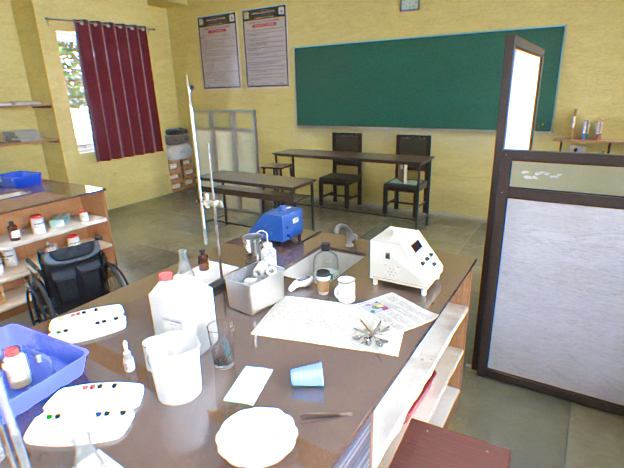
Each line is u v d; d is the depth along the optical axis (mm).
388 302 1856
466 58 5564
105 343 1615
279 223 2485
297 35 6750
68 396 1332
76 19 6093
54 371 1454
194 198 7594
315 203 7022
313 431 1173
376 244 1946
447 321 2214
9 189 4358
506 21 5228
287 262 2315
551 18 4983
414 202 5905
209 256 2431
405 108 6169
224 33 7452
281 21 6812
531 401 2545
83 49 6228
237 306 1807
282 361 1479
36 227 3819
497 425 2376
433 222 5884
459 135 5903
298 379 1329
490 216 2510
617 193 2125
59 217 4125
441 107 5904
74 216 4405
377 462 1416
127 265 4743
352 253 2454
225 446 1093
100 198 4288
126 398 1317
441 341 2044
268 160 7754
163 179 7855
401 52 5974
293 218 2563
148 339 1460
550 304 2441
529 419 2409
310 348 1548
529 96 3109
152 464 1082
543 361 2554
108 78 6541
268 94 7350
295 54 6844
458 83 5702
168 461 1090
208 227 5968
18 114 6195
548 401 2540
